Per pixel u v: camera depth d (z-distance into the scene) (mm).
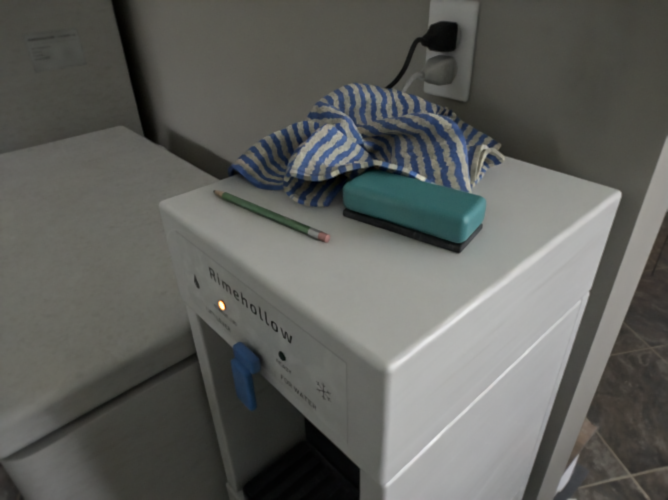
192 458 716
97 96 1273
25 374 548
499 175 515
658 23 442
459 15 577
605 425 1478
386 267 377
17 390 528
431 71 589
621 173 515
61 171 1031
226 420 645
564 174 513
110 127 1326
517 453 617
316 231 411
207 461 743
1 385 535
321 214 451
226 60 1000
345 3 707
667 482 1322
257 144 509
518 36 540
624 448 1412
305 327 345
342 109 543
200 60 1078
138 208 881
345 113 548
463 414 414
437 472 427
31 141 1211
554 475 840
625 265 570
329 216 448
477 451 488
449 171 471
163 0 1099
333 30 745
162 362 608
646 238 591
